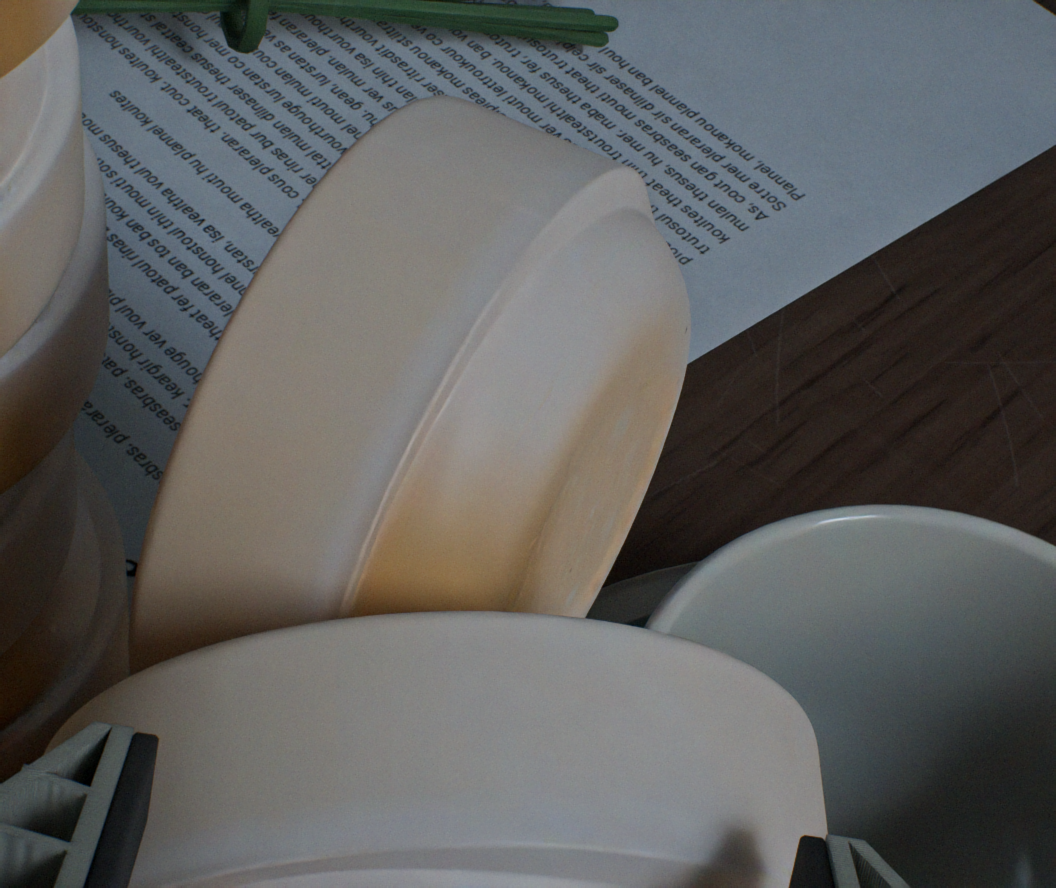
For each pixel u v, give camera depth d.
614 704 0.223
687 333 0.276
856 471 0.392
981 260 0.424
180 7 0.418
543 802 0.217
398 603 0.244
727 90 0.447
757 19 0.460
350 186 0.249
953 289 0.419
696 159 0.435
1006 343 0.412
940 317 0.415
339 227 0.246
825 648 0.320
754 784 0.229
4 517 0.309
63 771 0.205
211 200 0.419
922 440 0.397
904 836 0.332
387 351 0.241
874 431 0.397
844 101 0.447
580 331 0.249
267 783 0.218
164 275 0.407
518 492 0.245
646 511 0.383
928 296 0.418
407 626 0.222
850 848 0.214
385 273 0.244
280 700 0.221
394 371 0.240
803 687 0.324
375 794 0.216
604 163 0.263
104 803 0.199
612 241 0.257
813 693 0.325
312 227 0.246
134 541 0.372
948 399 0.403
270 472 0.241
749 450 0.393
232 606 0.245
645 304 0.258
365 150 0.252
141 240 0.412
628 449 0.276
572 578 0.278
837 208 0.429
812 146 0.439
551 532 0.261
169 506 0.244
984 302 0.418
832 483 0.390
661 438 0.286
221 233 0.414
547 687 0.221
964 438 0.398
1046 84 0.454
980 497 0.390
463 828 0.214
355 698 0.220
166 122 0.431
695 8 0.461
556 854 0.216
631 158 0.434
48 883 0.192
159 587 0.247
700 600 0.301
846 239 0.425
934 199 0.433
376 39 0.449
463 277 0.243
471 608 0.247
